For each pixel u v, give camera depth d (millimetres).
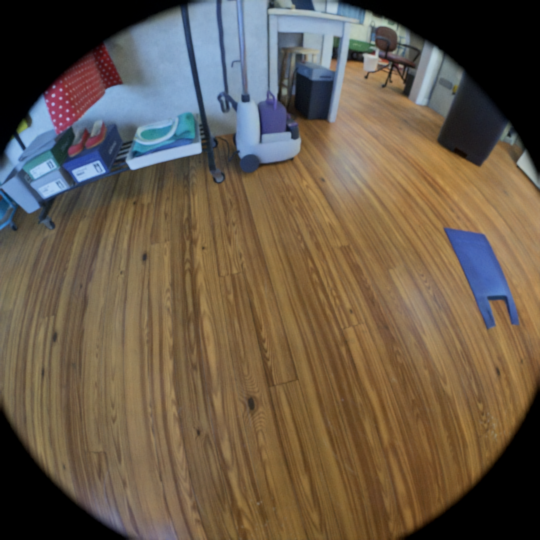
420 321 666
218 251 816
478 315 664
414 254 801
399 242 830
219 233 860
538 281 727
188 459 489
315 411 551
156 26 614
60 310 701
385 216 902
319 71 1082
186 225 887
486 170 1210
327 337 652
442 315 673
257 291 732
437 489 401
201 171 1078
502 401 499
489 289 689
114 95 868
